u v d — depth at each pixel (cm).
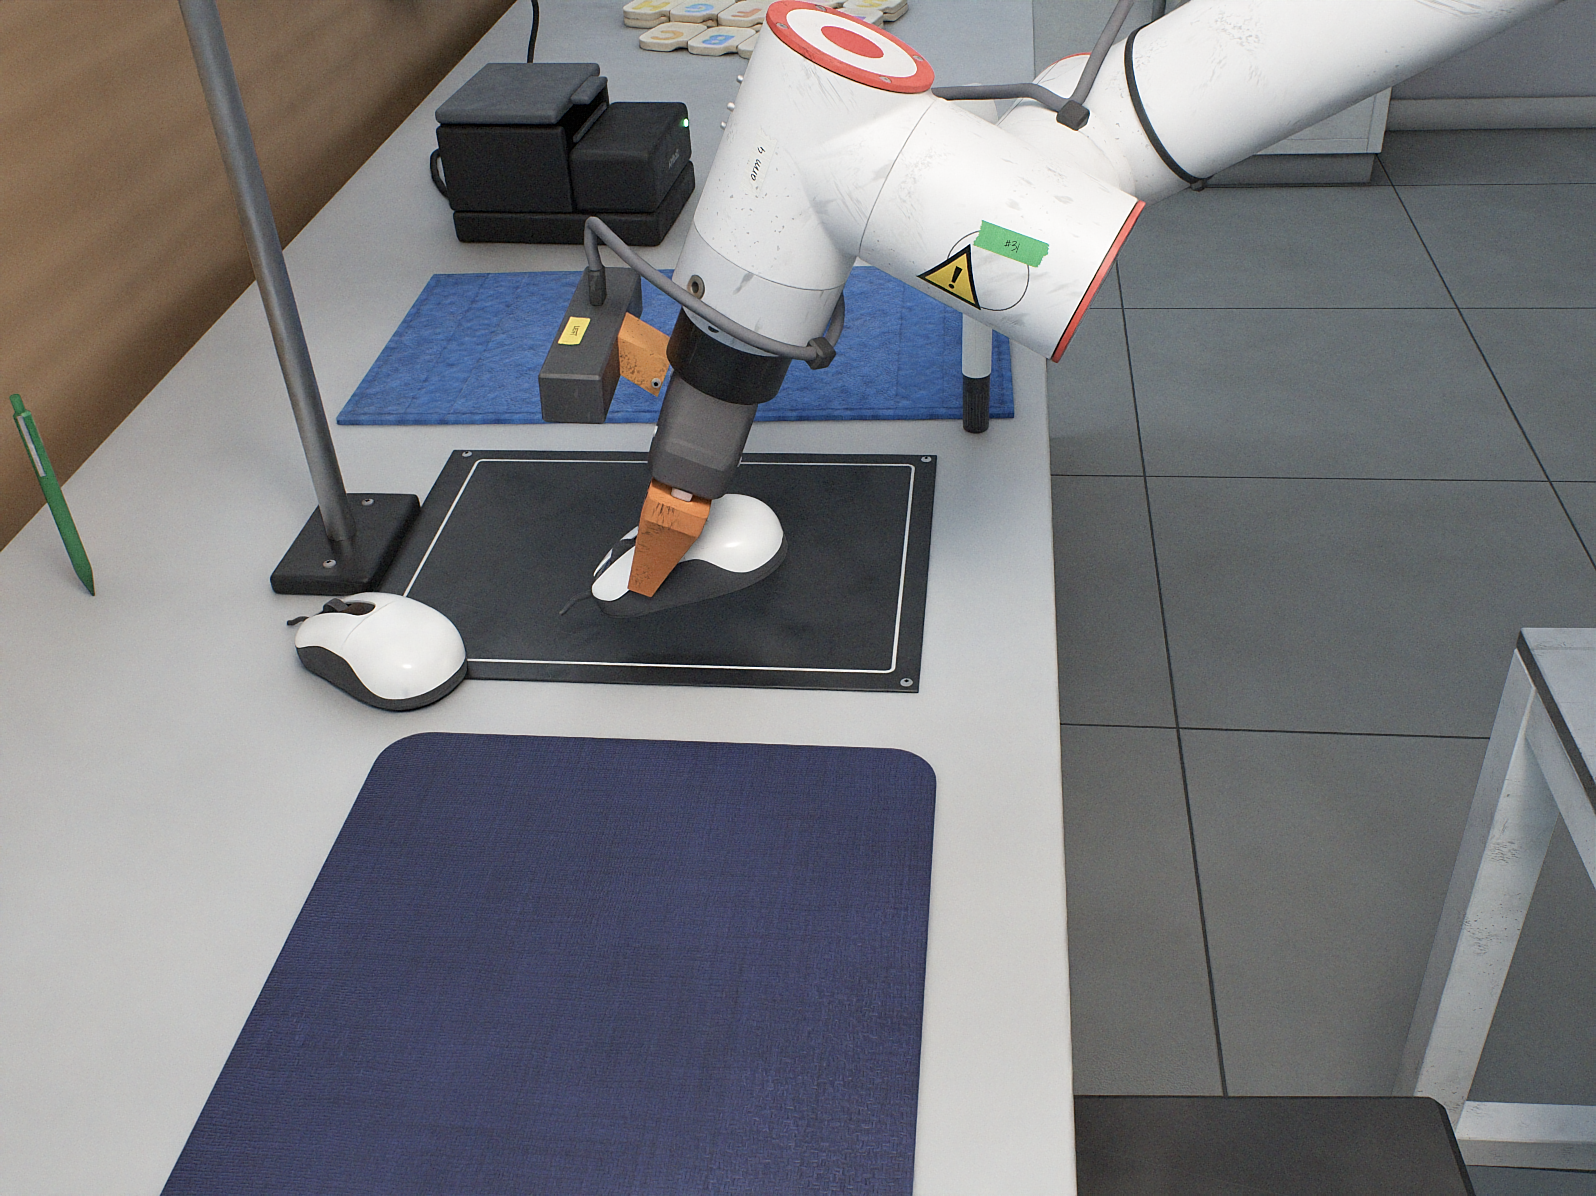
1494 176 329.8
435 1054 65.4
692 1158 60.6
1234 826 177.9
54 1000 69.3
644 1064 64.4
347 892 73.4
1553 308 278.6
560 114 130.5
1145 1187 65.9
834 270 71.3
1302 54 66.3
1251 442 246.7
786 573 92.9
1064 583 218.4
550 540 97.4
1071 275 65.4
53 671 89.4
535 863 74.2
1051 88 74.0
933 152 65.9
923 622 88.2
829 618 89.0
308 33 150.4
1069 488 238.7
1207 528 227.6
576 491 102.0
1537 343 268.2
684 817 76.2
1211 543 224.4
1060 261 65.3
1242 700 195.8
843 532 96.2
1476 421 248.1
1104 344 277.0
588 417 72.8
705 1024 65.9
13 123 105.6
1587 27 338.5
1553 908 165.3
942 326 118.2
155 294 124.0
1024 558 93.1
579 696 84.8
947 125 66.5
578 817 76.7
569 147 144.3
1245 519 229.0
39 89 108.4
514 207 134.8
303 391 90.4
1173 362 270.1
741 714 82.8
